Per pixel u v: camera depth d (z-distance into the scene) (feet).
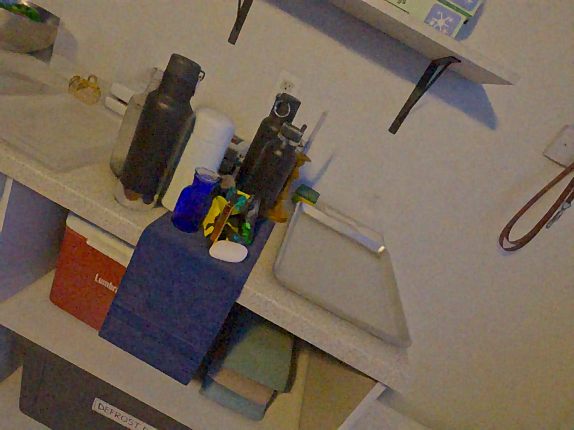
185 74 1.826
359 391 2.378
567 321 3.836
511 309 3.899
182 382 2.254
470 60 2.489
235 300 2.029
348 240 3.234
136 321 2.166
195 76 1.866
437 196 3.656
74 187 2.015
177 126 1.918
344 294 2.407
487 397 4.293
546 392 4.140
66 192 1.994
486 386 4.249
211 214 2.189
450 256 3.830
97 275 2.729
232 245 2.092
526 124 3.317
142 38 3.663
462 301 3.966
